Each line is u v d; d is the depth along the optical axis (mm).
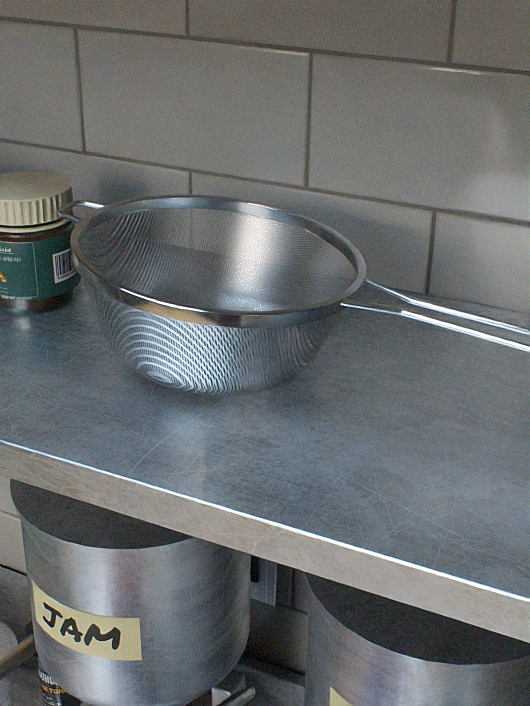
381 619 629
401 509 523
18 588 1092
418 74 705
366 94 727
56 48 826
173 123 806
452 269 753
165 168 828
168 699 767
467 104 698
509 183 708
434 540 500
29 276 708
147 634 734
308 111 754
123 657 742
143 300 551
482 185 717
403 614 631
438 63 697
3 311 730
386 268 776
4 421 595
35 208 690
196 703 884
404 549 494
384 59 713
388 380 646
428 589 485
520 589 469
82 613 731
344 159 755
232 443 577
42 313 728
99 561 704
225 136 791
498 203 717
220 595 754
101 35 803
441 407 616
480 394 631
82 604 727
